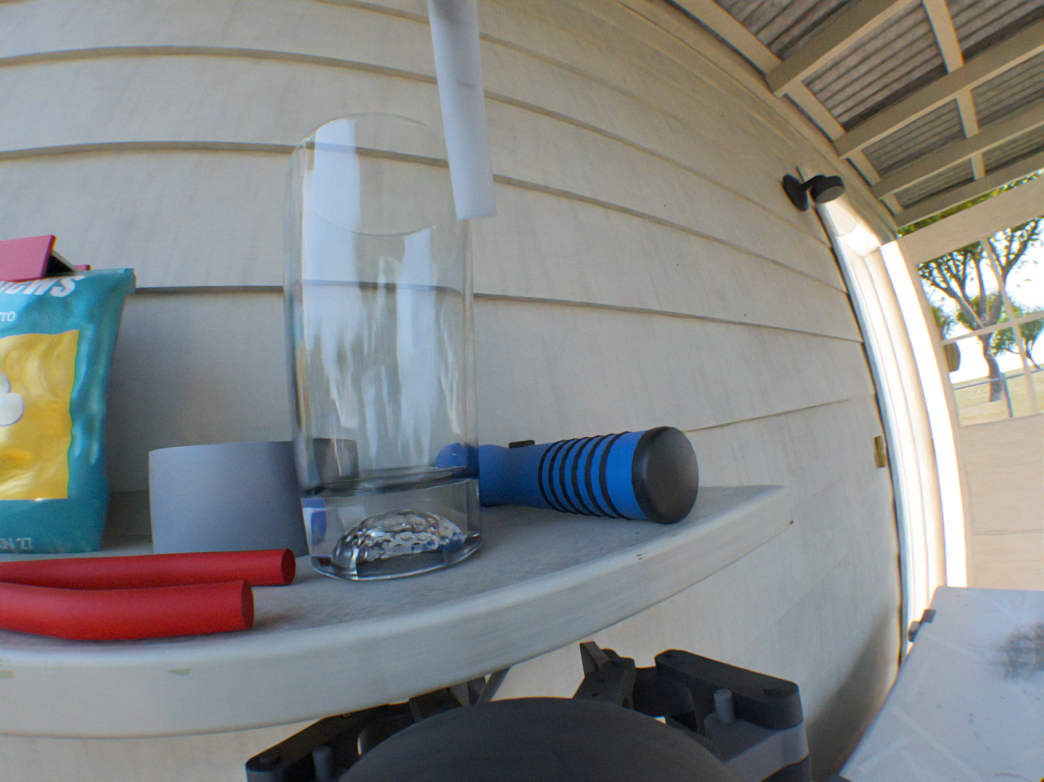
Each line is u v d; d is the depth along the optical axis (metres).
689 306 0.455
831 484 0.570
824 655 0.474
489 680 0.185
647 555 0.099
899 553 0.726
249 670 0.054
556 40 0.506
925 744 0.244
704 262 0.509
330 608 0.076
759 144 0.815
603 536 0.119
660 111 0.589
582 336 0.373
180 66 0.246
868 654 0.545
